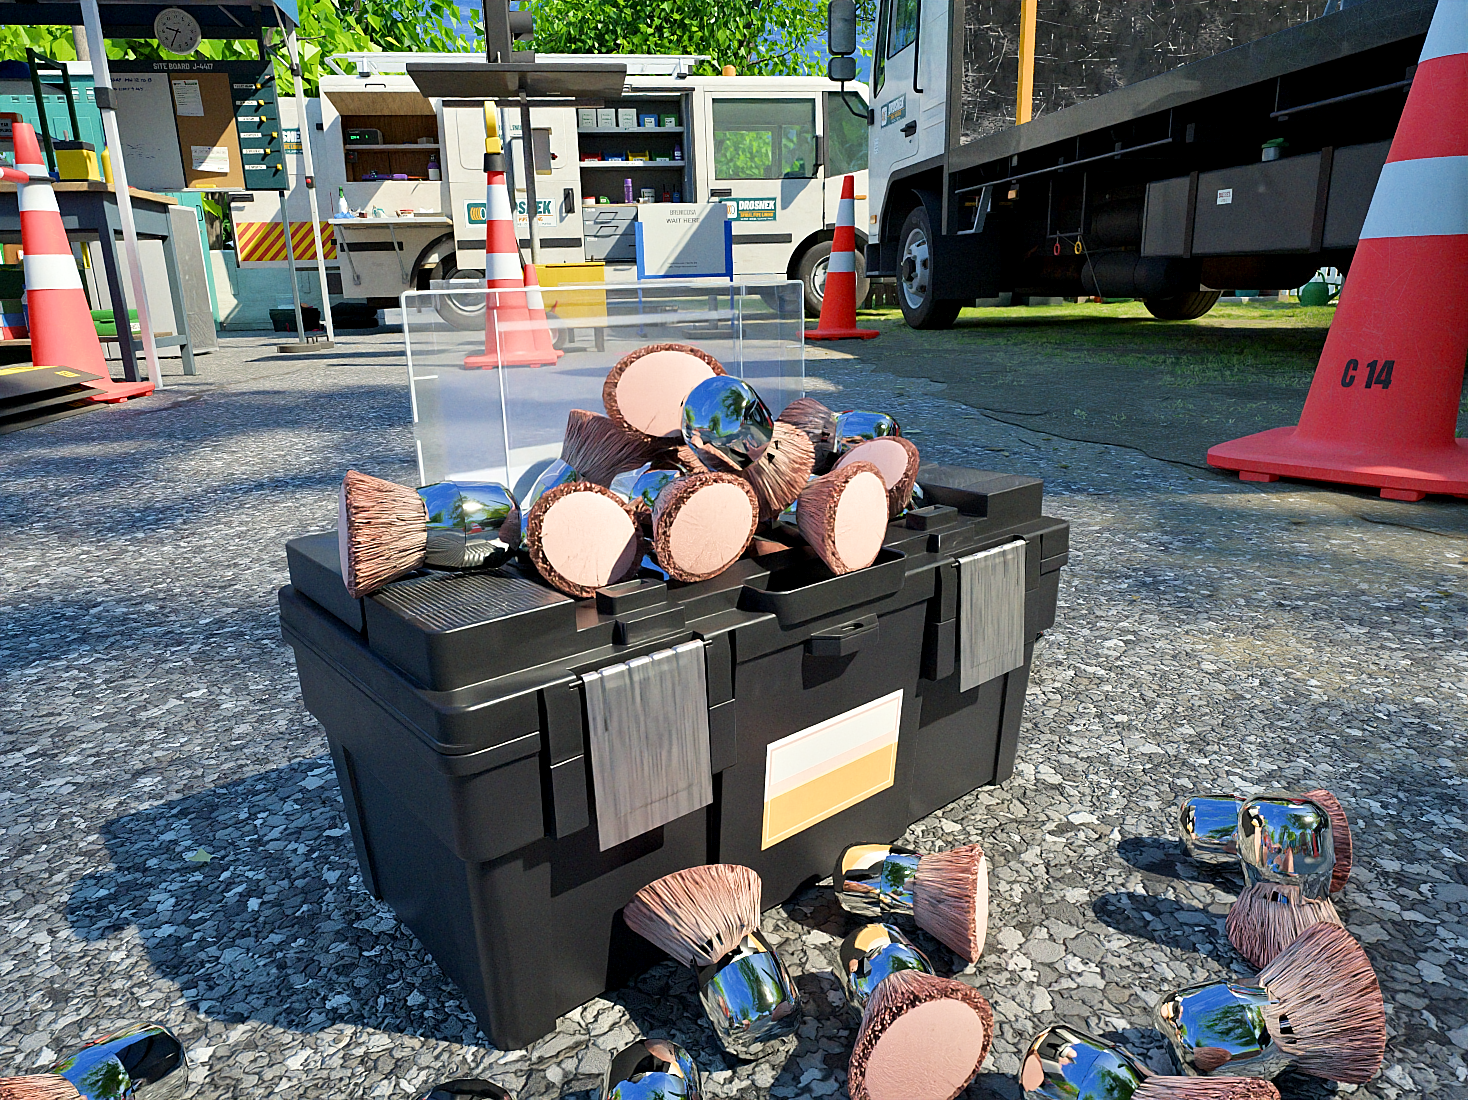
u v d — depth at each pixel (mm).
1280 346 4187
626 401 503
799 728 518
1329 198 2880
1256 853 492
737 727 486
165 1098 408
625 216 8307
